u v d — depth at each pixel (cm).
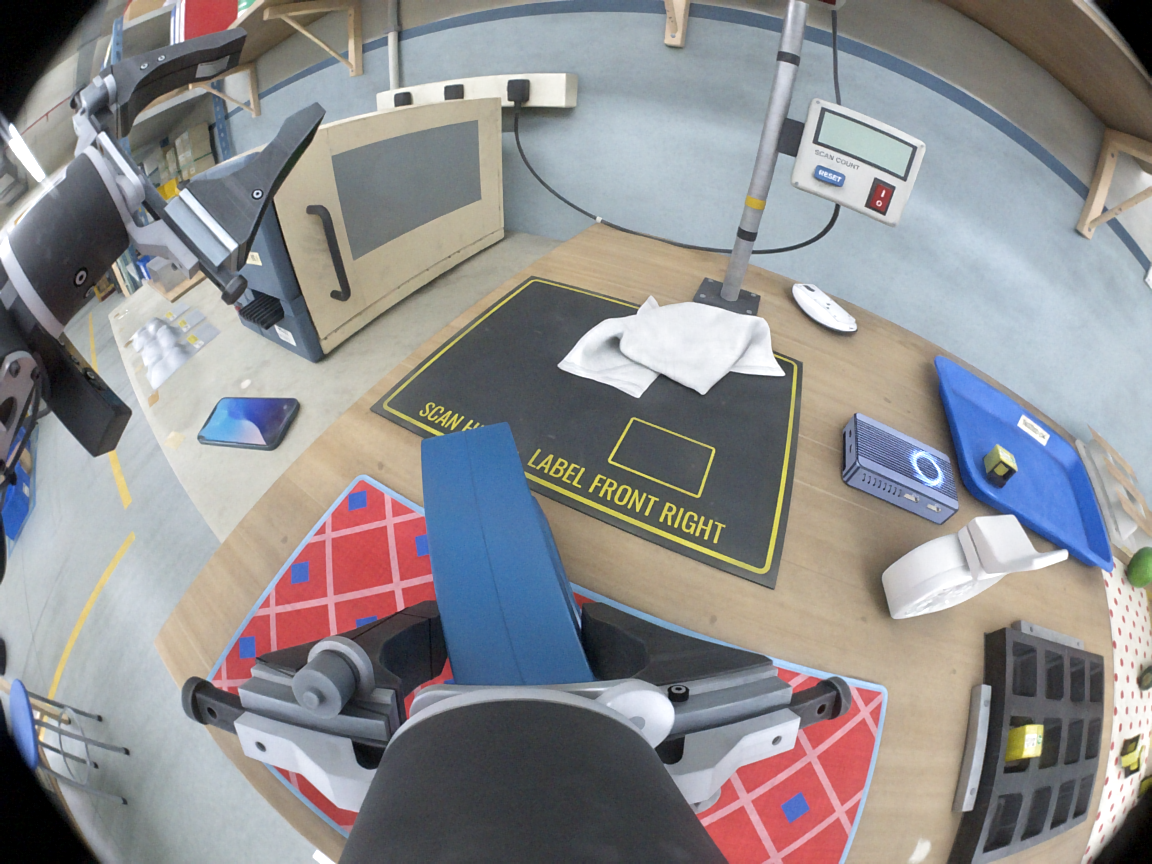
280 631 17.5
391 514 24.2
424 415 30.4
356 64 51.6
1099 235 19.8
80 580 58.3
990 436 35.0
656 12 35.4
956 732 14.4
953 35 17.8
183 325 48.1
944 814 10.2
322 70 55.4
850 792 13.2
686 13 33.4
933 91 26.3
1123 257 17.4
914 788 12.4
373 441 28.5
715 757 6.2
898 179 25.3
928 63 23.6
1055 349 36.4
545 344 37.6
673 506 26.5
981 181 30.6
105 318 200.2
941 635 19.7
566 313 41.6
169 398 35.8
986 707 14.1
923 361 44.5
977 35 15.1
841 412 34.9
